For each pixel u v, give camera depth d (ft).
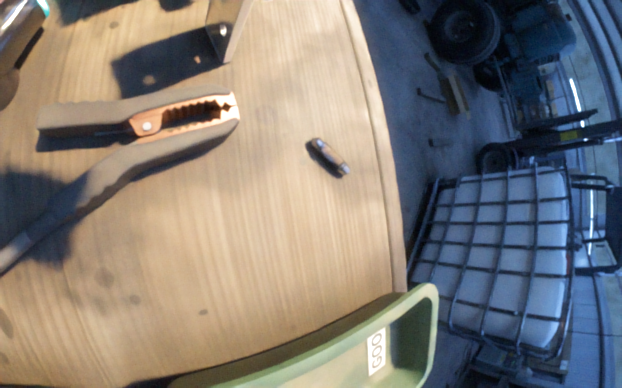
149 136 0.244
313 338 0.347
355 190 0.481
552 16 4.329
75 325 0.175
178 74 0.313
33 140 0.172
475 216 3.970
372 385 0.424
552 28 4.515
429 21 7.900
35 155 0.175
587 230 15.265
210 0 0.280
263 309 0.346
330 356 0.275
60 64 0.195
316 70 0.464
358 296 0.456
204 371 0.256
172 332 0.261
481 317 2.673
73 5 0.193
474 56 6.437
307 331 0.382
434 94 6.714
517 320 2.117
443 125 7.081
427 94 6.403
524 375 5.499
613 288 5.852
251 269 0.346
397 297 0.438
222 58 0.346
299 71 0.440
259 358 0.297
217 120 0.296
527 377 5.475
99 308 0.206
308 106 0.441
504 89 7.106
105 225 0.236
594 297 6.852
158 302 0.260
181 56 0.316
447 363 6.528
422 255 4.631
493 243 3.349
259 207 0.367
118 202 0.251
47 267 0.169
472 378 7.760
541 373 5.230
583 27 11.316
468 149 8.316
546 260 2.260
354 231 0.467
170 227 0.289
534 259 2.403
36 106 0.174
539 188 3.042
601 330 4.130
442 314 3.366
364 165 0.503
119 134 0.259
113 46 0.250
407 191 5.384
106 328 0.205
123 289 0.235
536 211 2.813
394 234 0.538
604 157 12.970
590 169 15.077
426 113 6.465
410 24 7.144
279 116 0.405
